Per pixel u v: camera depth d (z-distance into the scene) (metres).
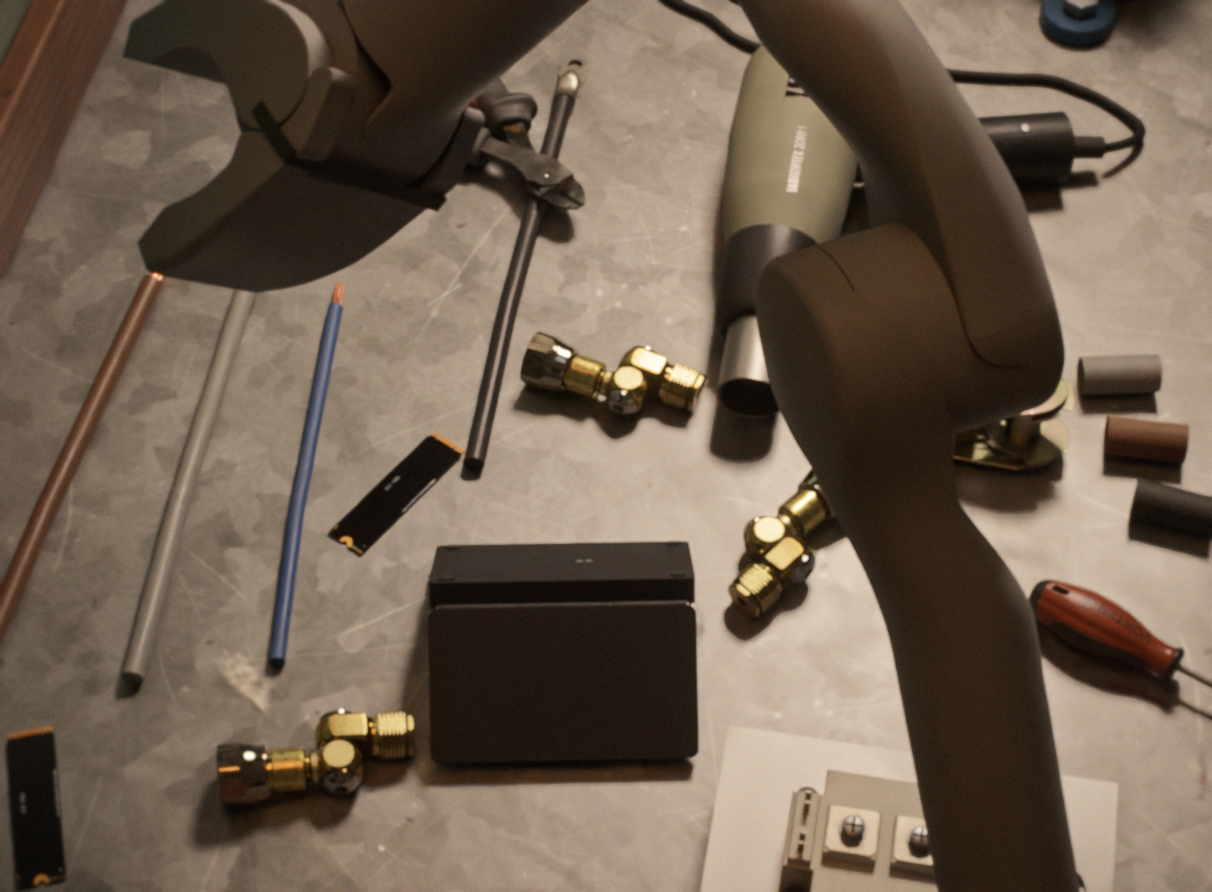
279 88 0.847
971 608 0.691
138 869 1.033
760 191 1.204
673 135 1.312
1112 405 1.194
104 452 1.175
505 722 1.057
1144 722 1.079
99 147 1.307
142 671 1.086
